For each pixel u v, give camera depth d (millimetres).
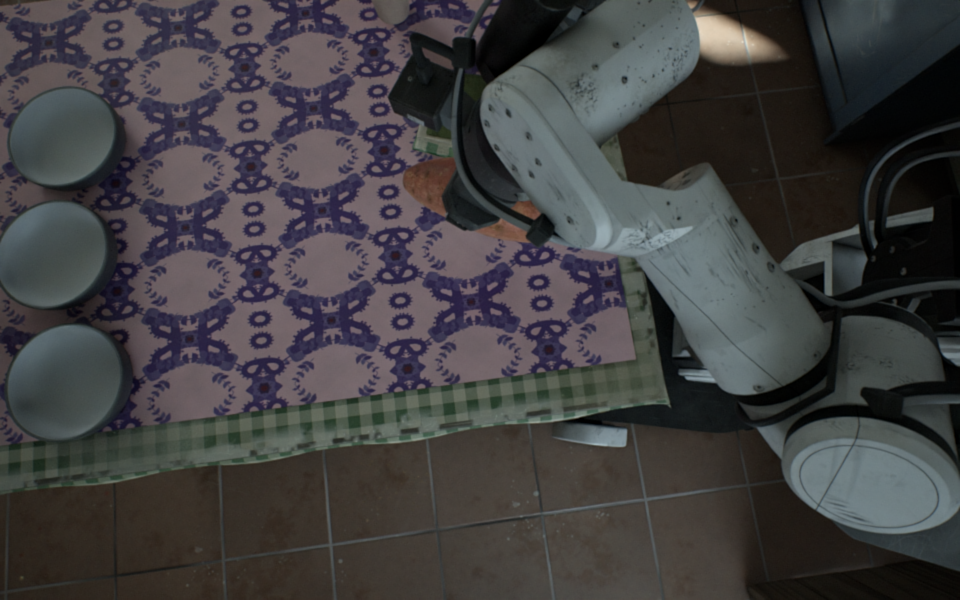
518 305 818
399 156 860
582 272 827
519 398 795
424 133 851
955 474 252
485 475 1504
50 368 790
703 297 300
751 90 1717
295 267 827
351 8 906
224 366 799
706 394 1379
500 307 817
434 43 330
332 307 816
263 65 887
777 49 1743
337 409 791
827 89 1611
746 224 299
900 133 1667
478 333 810
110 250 791
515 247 834
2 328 808
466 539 1474
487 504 1491
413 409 791
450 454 1514
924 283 303
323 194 848
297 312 814
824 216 1643
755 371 304
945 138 1678
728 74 1726
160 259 828
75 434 761
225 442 781
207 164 856
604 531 1479
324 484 1498
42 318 811
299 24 900
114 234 835
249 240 834
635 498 1495
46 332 768
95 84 879
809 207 1648
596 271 828
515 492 1496
